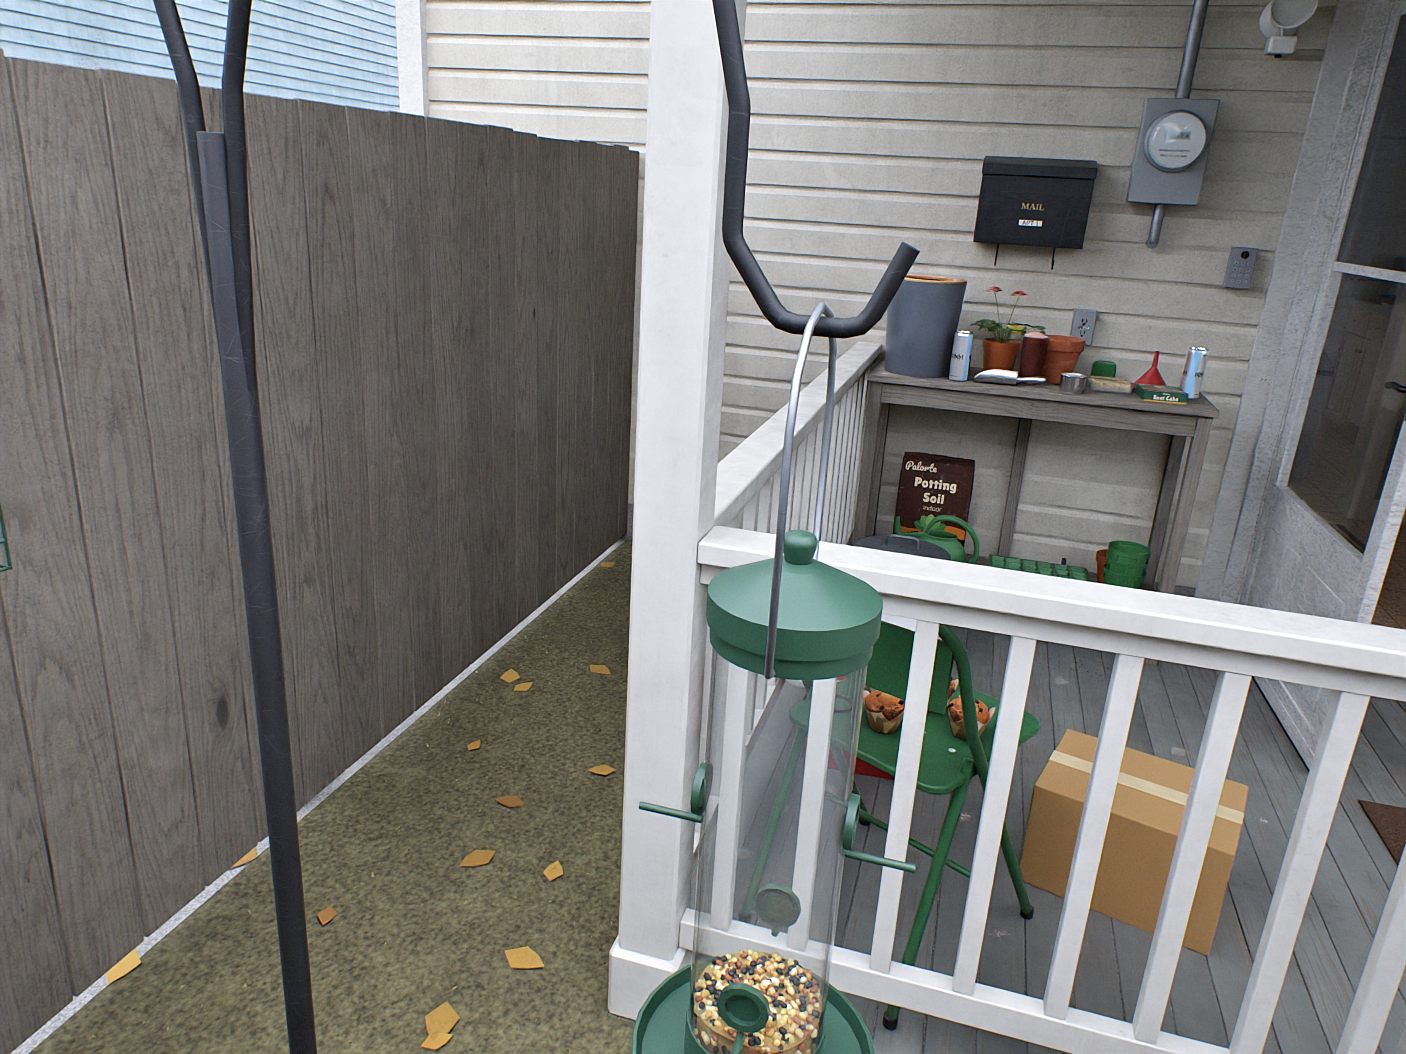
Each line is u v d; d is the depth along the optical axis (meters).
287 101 1.833
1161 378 3.153
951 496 3.446
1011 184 3.139
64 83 1.410
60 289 1.448
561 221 3.017
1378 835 2.380
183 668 1.787
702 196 1.275
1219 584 3.410
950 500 3.451
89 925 1.670
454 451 2.598
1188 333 3.215
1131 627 1.286
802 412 2.319
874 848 2.216
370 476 2.253
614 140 3.566
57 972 1.622
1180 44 2.990
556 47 3.529
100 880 1.678
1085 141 3.138
